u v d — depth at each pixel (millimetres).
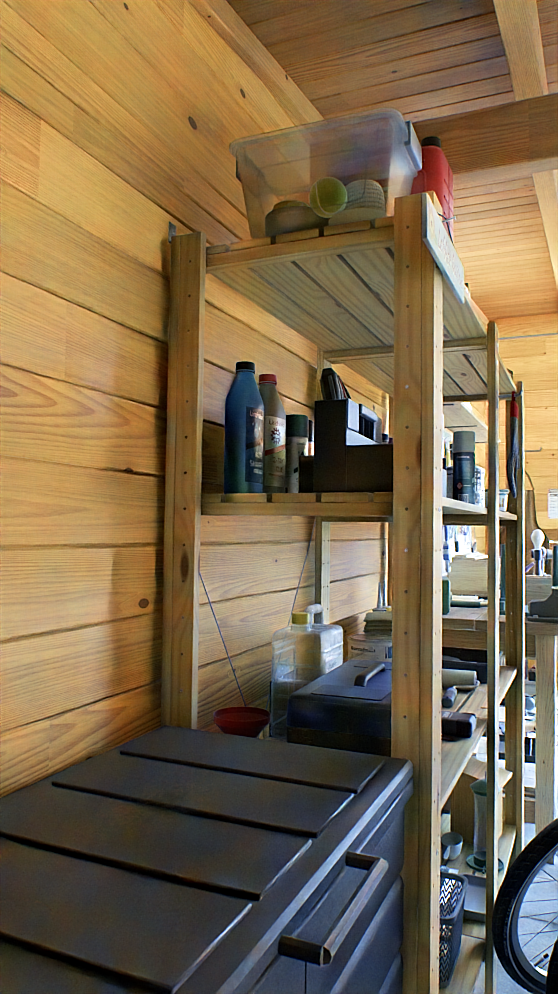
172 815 824
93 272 1136
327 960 593
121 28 1204
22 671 988
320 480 1249
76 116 1098
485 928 1747
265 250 1255
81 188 1109
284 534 1832
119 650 1192
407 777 1026
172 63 1353
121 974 528
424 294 1114
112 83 1182
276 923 613
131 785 918
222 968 546
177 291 1296
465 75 1826
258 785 926
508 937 1686
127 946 561
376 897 921
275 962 601
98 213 1148
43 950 558
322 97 1927
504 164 1722
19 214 988
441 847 2226
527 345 5177
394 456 1120
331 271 1376
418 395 1110
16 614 979
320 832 790
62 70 1068
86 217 1120
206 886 668
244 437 1341
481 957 1699
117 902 628
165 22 1331
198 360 1272
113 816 818
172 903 628
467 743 1587
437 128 1792
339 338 1865
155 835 769
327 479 1244
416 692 1088
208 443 1474
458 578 3688
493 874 1745
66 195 1077
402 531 1109
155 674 1289
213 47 1502
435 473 1105
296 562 1905
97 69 1145
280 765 1007
